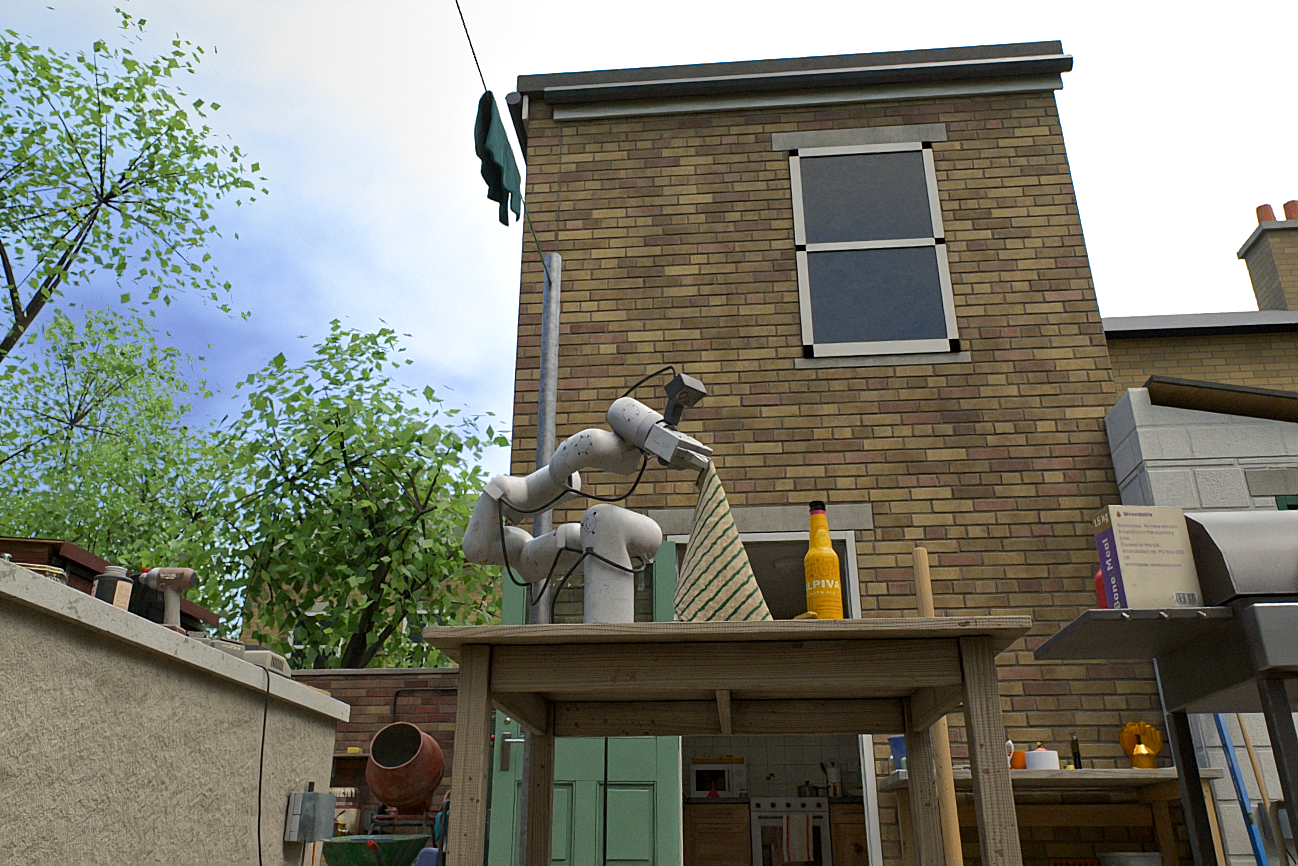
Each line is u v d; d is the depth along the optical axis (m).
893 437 5.902
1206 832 1.899
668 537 5.783
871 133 6.759
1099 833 4.981
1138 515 1.827
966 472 5.775
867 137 6.749
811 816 7.888
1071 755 5.132
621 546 1.994
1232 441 5.287
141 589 2.881
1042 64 6.687
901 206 6.515
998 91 6.763
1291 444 5.251
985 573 5.536
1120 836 4.967
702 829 8.012
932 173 6.576
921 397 5.980
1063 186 6.460
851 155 6.708
